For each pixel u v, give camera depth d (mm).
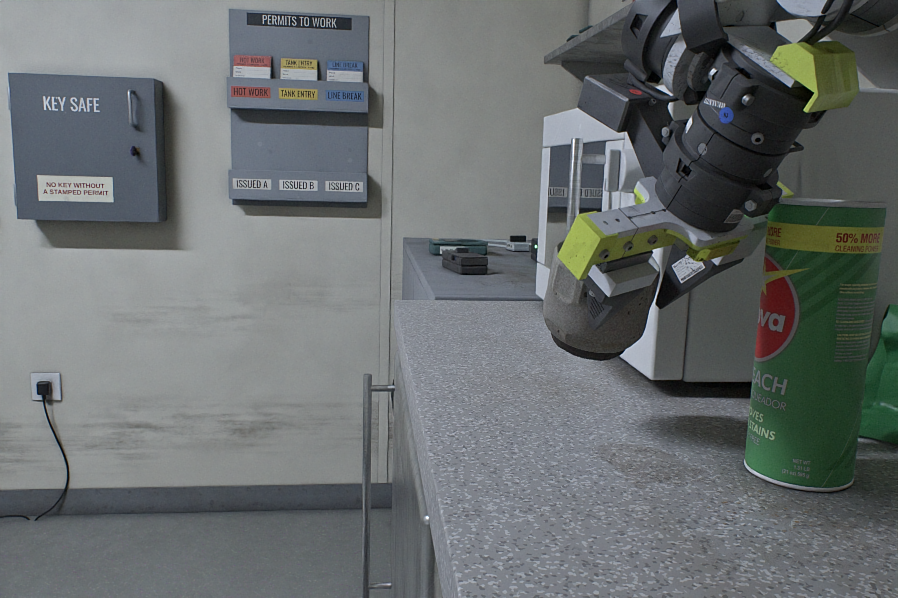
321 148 2283
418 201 2346
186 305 2319
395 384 1050
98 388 2331
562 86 2336
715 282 656
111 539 2238
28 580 2008
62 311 2281
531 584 358
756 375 495
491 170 2355
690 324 661
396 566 966
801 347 464
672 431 578
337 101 2209
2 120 2174
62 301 2277
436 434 557
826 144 646
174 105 2219
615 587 358
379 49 2257
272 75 2232
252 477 2434
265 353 2372
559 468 500
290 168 2282
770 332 479
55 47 2157
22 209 2125
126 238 2267
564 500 451
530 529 413
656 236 457
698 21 408
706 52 423
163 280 2299
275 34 2214
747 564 383
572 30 2311
